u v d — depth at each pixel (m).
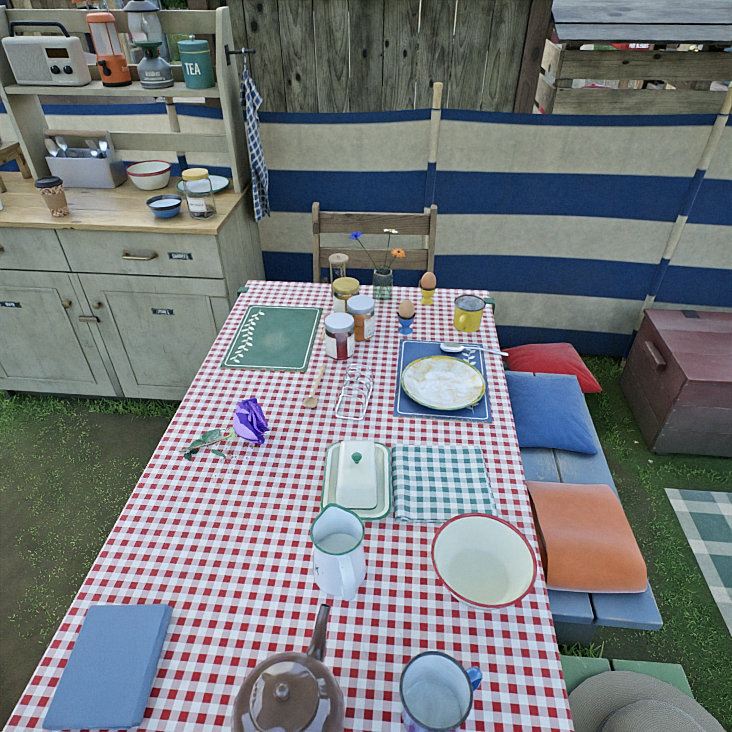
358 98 2.003
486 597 0.826
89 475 1.973
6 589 1.616
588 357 2.553
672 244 2.091
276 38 1.902
